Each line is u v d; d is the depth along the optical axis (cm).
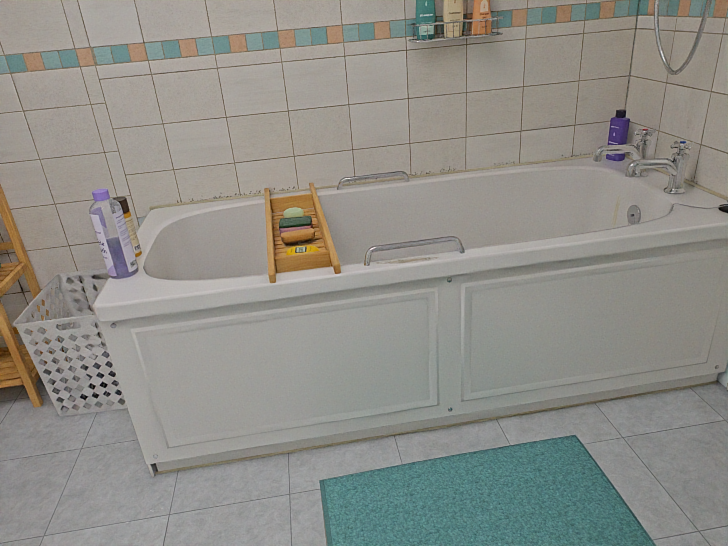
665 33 172.1
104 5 161.0
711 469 140.5
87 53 165.6
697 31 159.0
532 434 156.1
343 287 133.0
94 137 176.1
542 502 134.2
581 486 137.5
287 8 168.1
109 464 158.2
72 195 182.8
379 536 129.3
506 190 196.7
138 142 178.6
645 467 142.7
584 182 193.5
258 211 186.9
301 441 156.2
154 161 181.9
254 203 185.7
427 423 160.1
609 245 138.7
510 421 161.4
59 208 184.0
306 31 171.7
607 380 160.0
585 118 197.0
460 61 182.2
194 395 141.6
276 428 149.7
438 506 135.5
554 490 137.0
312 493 143.3
